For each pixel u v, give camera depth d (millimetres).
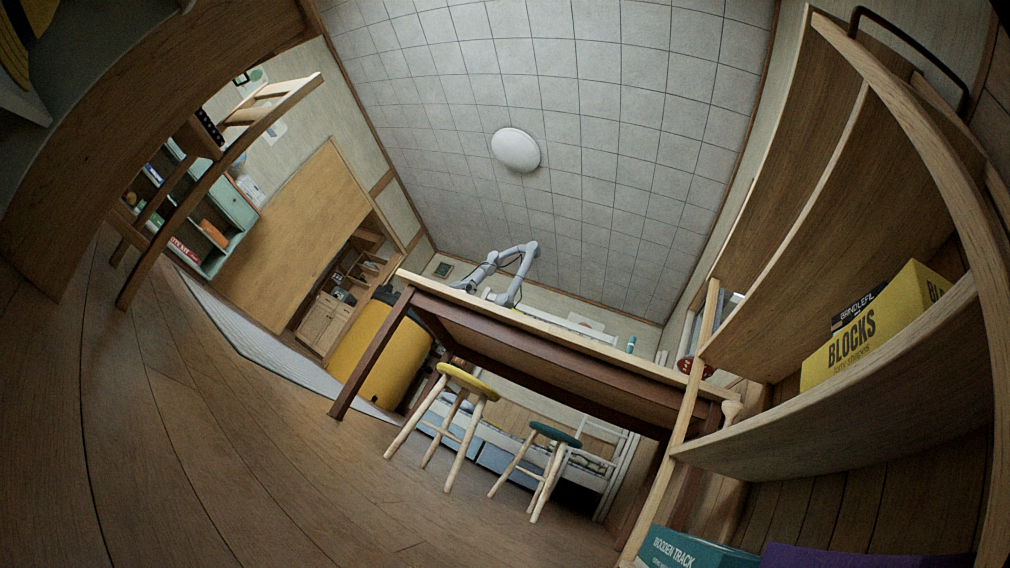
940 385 84
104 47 133
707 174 2061
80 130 177
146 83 257
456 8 1839
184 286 1365
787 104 410
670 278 3258
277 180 2698
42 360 122
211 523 222
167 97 305
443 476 1457
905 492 132
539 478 1437
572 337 1207
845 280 355
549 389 1856
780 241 671
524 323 1278
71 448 107
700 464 661
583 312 4444
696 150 1959
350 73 2828
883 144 175
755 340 628
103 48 132
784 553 180
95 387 207
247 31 374
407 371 3537
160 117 310
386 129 3429
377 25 2183
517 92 2329
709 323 865
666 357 2922
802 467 369
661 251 3015
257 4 357
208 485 281
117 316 408
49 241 175
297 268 3224
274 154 2561
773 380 703
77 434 127
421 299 1520
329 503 497
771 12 889
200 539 185
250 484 368
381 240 5987
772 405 684
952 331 62
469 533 769
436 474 1415
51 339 157
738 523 566
